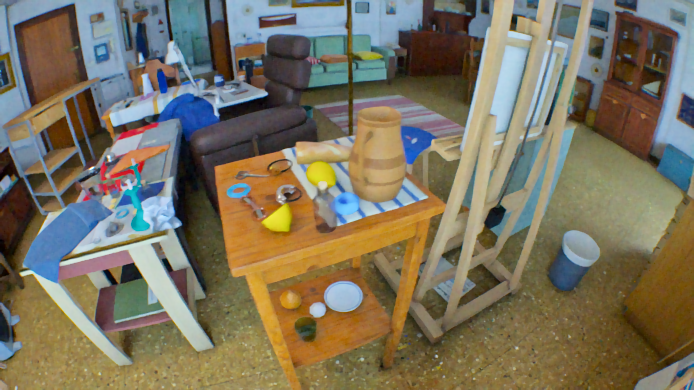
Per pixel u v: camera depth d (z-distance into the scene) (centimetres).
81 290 135.7
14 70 206.0
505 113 85.6
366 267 158.7
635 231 160.3
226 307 137.0
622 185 215.6
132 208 90.1
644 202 189.9
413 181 69.9
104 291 108.7
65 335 107.9
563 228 173.2
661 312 81.8
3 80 195.6
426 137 162.0
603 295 122.1
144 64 394.2
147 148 153.4
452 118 343.4
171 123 184.6
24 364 84.0
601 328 105.6
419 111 360.5
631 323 100.4
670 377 51.1
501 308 129.2
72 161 294.2
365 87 458.3
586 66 338.9
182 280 118.4
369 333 93.0
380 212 60.5
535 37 66.8
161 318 101.1
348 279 113.0
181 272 122.2
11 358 83.0
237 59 405.1
